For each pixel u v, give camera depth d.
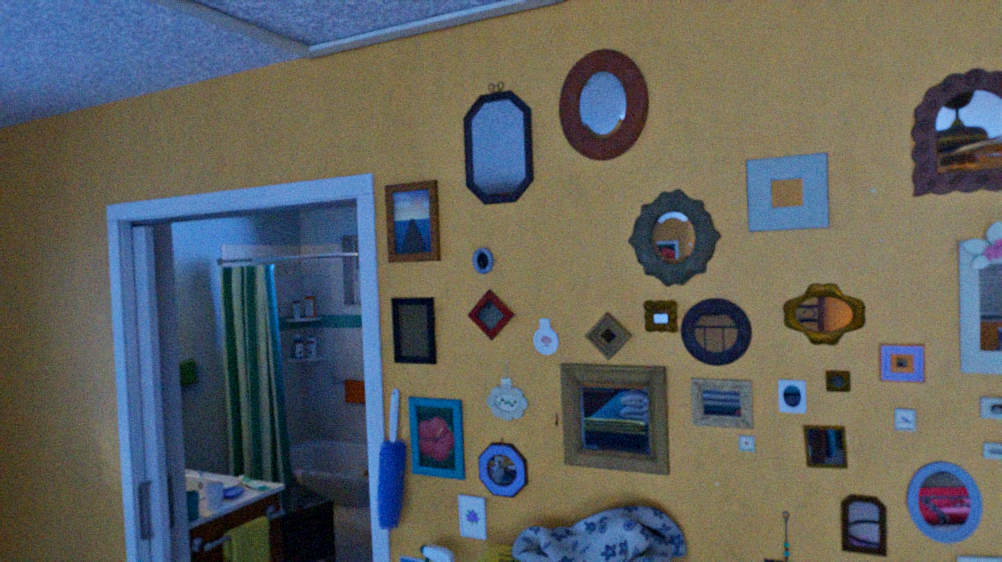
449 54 1.794
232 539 2.791
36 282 2.691
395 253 1.888
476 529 1.815
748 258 1.480
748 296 1.483
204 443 4.927
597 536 1.457
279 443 4.855
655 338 1.580
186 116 2.258
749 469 1.498
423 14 1.726
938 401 1.331
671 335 1.563
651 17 1.551
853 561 1.411
